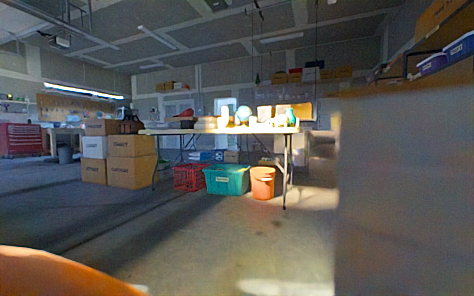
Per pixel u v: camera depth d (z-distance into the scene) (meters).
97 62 6.866
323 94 5.356
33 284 0.539
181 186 2.161
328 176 2.794
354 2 3.775
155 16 4.183
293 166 3.628
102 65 7.173
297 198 1.877
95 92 6.725
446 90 0.266
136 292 0.498
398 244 0.307
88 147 2.480
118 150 2.269
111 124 2.492
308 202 1.768
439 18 1.949
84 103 6.756
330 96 5.299
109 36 5.031
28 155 5.480
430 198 0.282
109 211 1.596
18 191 2.170
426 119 0.280
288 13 4.110
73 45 5.530
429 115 0.278
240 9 3.965
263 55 6.270
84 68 6.446
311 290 0.786
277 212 1.553
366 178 0.331
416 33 2.363
